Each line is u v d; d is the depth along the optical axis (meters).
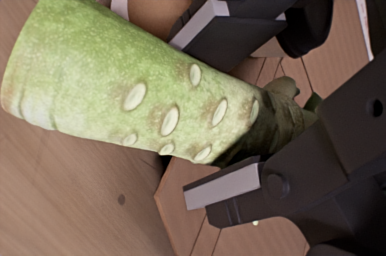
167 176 0.218
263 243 0.391
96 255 0.220
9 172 0.180
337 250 0.074
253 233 0.374
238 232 0.350
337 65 0.546
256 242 0.378
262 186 0.091
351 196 0.083
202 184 0.113
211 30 0.106
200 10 0.107
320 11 0.207
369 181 0.088
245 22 0.106
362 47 0.588
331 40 0.524
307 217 0.087
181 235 0.255
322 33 0.205
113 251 0.231
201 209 0.285
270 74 0.416
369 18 0.068
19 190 0.184
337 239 0.079
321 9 0.208
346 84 0.064
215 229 0.315
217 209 0.115
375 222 0.081
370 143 0.061
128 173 0.244
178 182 0.234
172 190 0.227
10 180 0.180
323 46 0.513
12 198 0.181
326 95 0.539
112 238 0.231
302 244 0.482
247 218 0.104
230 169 0.102
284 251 0.434
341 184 0.073
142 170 0.255
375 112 0.062
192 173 0.254
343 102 0.065
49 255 0.195
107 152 0.231
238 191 0.100
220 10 0.103
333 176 0.074
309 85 0.505
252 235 0.372
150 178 0.261
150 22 0.216
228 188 0.103
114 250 0.232
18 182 0.184
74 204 0.210
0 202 0.176
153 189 0.263
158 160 0.268
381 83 0.059
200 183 0.114
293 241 0.457
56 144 0.202
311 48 0.200
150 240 0.258
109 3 0.237
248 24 0.107
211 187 0.109
